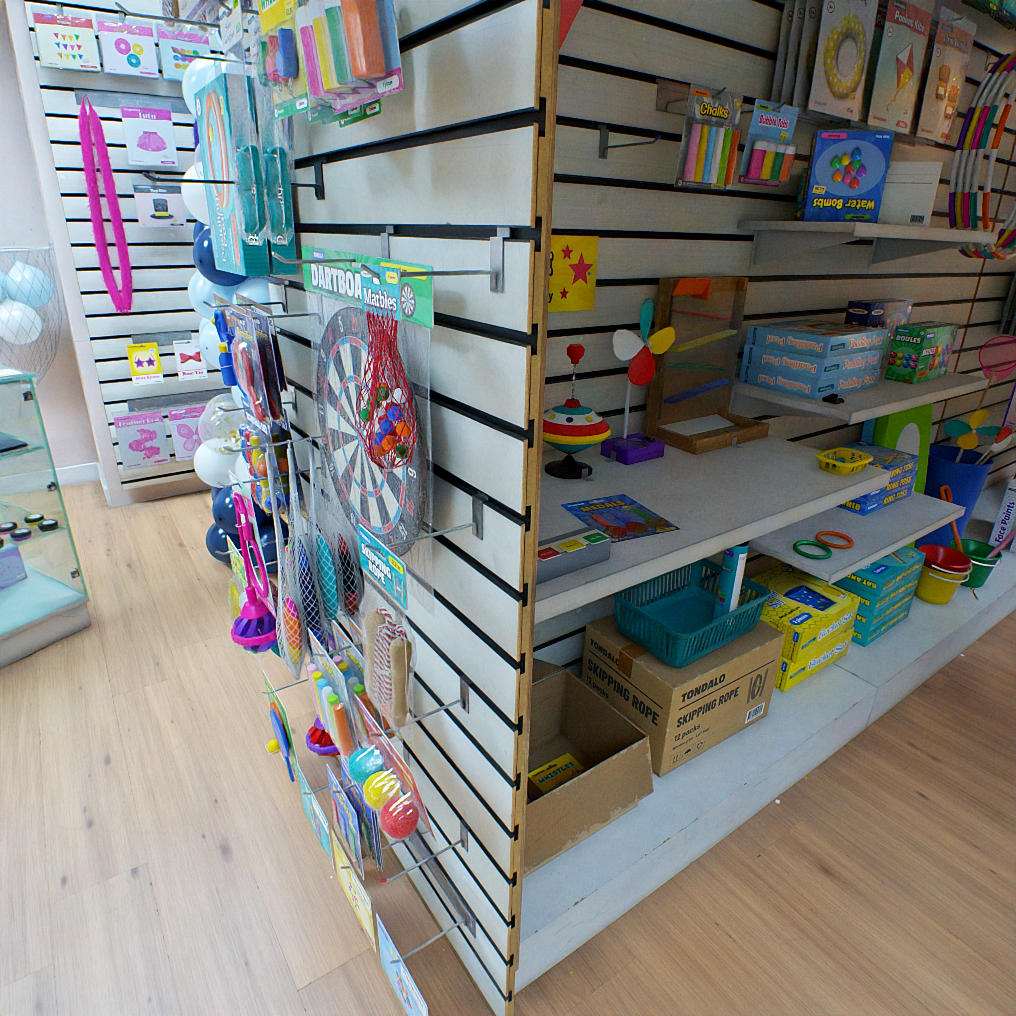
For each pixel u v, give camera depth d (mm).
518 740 861
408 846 1347
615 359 1503
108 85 2613
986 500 3222
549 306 1338
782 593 1904
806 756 1663
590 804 1269
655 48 1282
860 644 2008
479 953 1137
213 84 1020
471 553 845
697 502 1208
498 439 735
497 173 636
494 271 671
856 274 1972
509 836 930
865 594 1959
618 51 1236
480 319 715
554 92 593
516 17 567
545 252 646
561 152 1239
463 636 916
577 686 1526
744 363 1694
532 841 1193
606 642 1573
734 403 1807
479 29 612
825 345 1512
